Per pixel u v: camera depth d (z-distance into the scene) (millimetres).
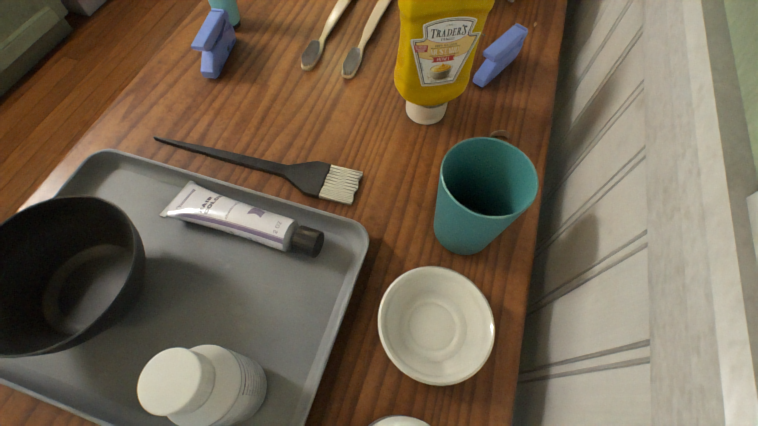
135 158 333
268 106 389
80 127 1395
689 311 141
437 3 262
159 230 316
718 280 133
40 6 1456
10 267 265
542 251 376
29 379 258
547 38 443
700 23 196
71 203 272
